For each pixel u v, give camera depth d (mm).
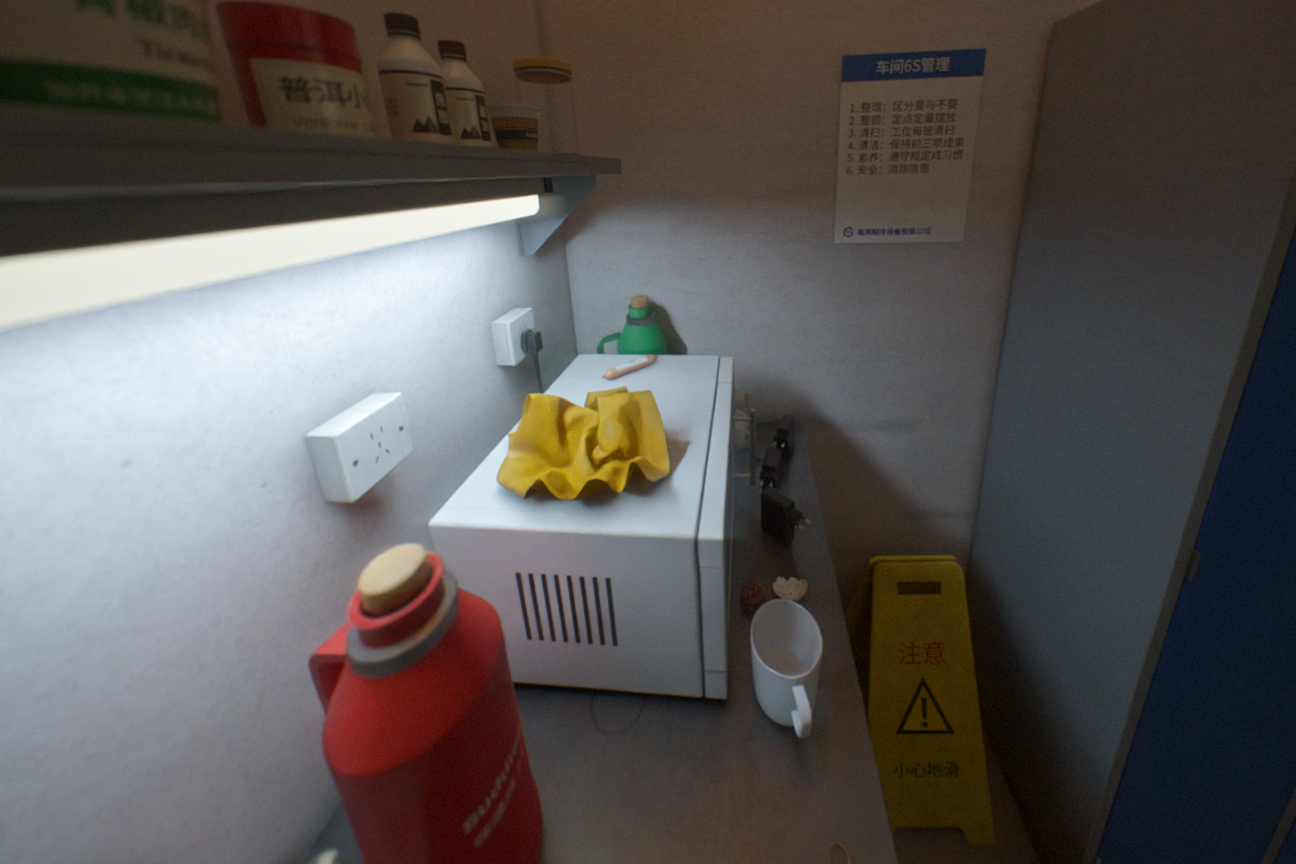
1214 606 617
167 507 325
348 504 473
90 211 202
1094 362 740
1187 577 603
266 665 391
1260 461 556
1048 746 861
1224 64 536
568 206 815
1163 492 619
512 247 809
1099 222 727
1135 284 661
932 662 935
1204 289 562
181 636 333
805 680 471
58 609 274
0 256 177
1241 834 725
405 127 432
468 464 677
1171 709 670
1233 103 527
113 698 297
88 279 203
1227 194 534
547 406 569
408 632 301
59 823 273
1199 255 568
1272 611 611
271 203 279
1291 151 471
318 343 441
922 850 918
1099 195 727
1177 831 736
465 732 312
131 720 306
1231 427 550
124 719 302
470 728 316
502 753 349
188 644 337
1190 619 626
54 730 272
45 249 188
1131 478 671
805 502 831
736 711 513
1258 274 502
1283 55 477
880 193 950
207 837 348
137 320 310
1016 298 952
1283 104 478
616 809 437
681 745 484
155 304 320
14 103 192
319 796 438
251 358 381
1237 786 699
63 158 157
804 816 429
